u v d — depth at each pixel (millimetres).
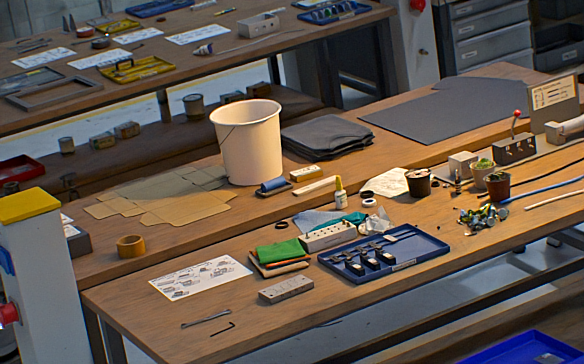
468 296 6753
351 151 6061
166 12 8687
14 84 7684
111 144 8760
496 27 8443
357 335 6561
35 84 7669
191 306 4922
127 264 5345
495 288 6787
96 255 5447
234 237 5410
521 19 8514
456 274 6984
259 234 5402
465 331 5945
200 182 5981
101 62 7885
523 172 5574
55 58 8100
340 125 6194
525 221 5156
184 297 4996
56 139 9777
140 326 4839
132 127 8859
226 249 5319
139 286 5134
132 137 8837
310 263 5099
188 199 5825
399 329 6086
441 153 5897
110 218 5770
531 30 8566
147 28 8408
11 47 8440
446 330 6480
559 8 9801
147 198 5903
